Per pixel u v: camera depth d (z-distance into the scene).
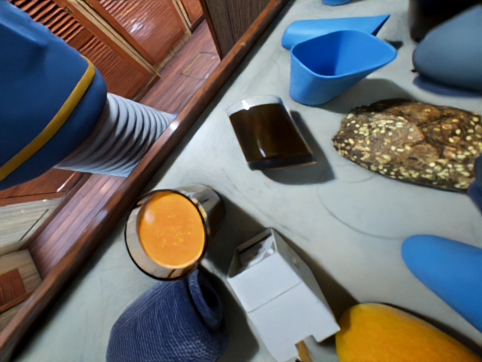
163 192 0.155
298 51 0.178
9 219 0.972
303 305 0.106
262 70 0.280
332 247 0.155
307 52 0.183
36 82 0.293
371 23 0.191
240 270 0.139
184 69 1.549
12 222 0.994
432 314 0.122
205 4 0.524
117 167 0.537
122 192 0.216
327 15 0.293
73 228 1.119
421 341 0.091
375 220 0.155
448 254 0.108
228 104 0.268
